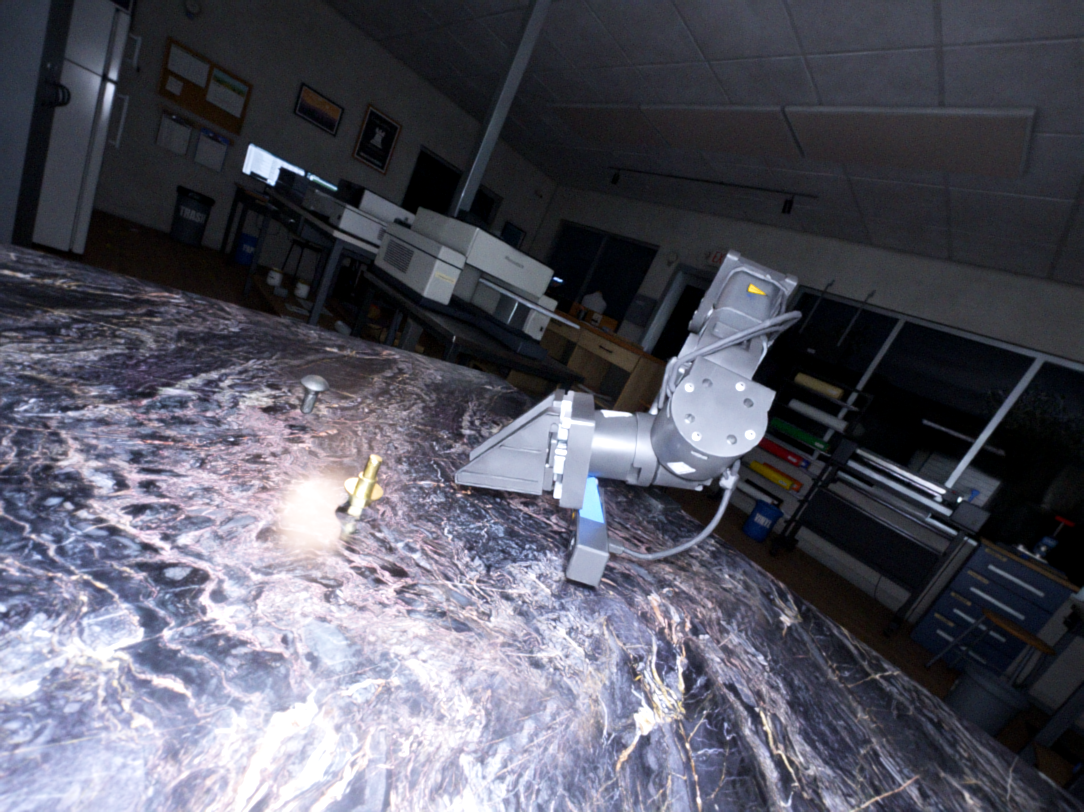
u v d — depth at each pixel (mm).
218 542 302
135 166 4269
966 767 456
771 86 2739
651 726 321
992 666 2828
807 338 4357
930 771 422
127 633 226
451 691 276
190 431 400
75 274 603
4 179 1758
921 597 3591
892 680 567
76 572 242
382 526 396
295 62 4617
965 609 3082
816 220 4197
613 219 6283
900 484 3206
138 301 613
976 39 1888
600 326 4605
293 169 4857
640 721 321
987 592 3023
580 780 260
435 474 532
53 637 210
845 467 3500
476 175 2658
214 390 484
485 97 5067
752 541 3740
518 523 511
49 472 293
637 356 3540
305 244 4807
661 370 3796
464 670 295
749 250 4923
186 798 180
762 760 339
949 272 3755
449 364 1099
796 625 591
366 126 5235
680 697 363
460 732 255
